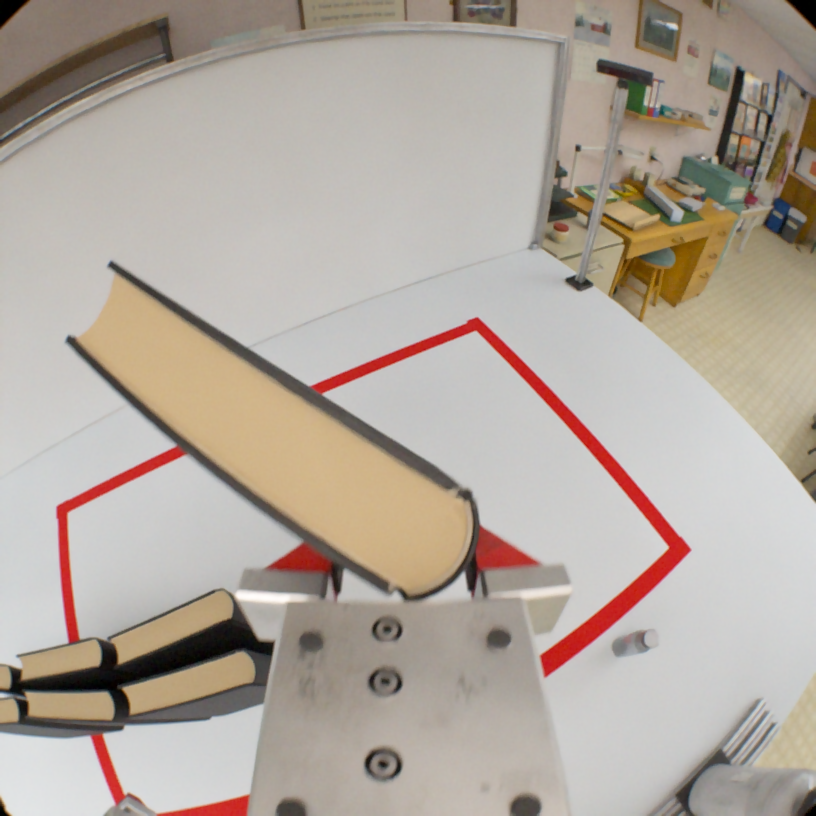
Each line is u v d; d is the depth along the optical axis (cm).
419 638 8.8
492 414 76.5
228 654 31.5
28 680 26.0
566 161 175.5
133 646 31.3
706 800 26.5
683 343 217.0
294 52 48.8
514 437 73.2
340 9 84.5
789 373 200.5
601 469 68.1
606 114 159.8
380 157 72.8
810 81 182.1
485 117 75.0
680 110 161.7
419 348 88.1
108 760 36.8
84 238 52.7
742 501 61.1
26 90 47.1
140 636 32.0
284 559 12.6
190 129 50.7
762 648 43.7
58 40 47.7
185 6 62.9
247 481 11.4
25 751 32.6
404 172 78.0
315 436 11.4
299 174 67.7
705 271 220.5
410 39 54.7
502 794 5.4
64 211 47.0
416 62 59.2
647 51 130.8
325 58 52.0
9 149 32.0
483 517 64.1
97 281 59.7
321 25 87.0
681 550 57.2
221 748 41.7
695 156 212.4
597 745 40.5
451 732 6.7
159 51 70.5
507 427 74.6
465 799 5.4
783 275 283.5
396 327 92.7
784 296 259.1
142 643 31.6
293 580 11.3
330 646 8.6
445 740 6.6
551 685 47.1
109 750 38.0
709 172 195.3
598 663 48.2
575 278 102.1
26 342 56.9
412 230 90.7
